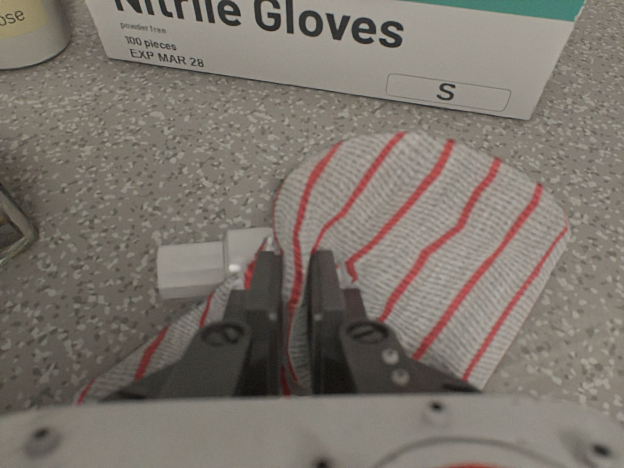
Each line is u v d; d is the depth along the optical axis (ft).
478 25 0.683
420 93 0.795
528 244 0.453
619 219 0.670
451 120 0.795
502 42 0.696
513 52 0.704
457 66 0.742
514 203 0.443
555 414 0.211
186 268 0.505
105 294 0.581
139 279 0.595
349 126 0.781
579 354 0.545
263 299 0.347
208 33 0.791
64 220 0.650
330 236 0.454
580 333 0.561
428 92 0.790
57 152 0.731
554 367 0.535
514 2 0.648
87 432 0.193
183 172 0.710
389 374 0.274
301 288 0.421
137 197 0.678
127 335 0.549
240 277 0.463
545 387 0.521
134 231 0.641
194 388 0.259
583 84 0.865
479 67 0.735
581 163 0.738
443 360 0.442
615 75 0.884
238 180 0.702
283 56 0.795
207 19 0.770
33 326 0.553
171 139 0.754
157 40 0.824
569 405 0.219
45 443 0.178
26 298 0.575
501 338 0.461
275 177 0.707
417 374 0.275
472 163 0.435
